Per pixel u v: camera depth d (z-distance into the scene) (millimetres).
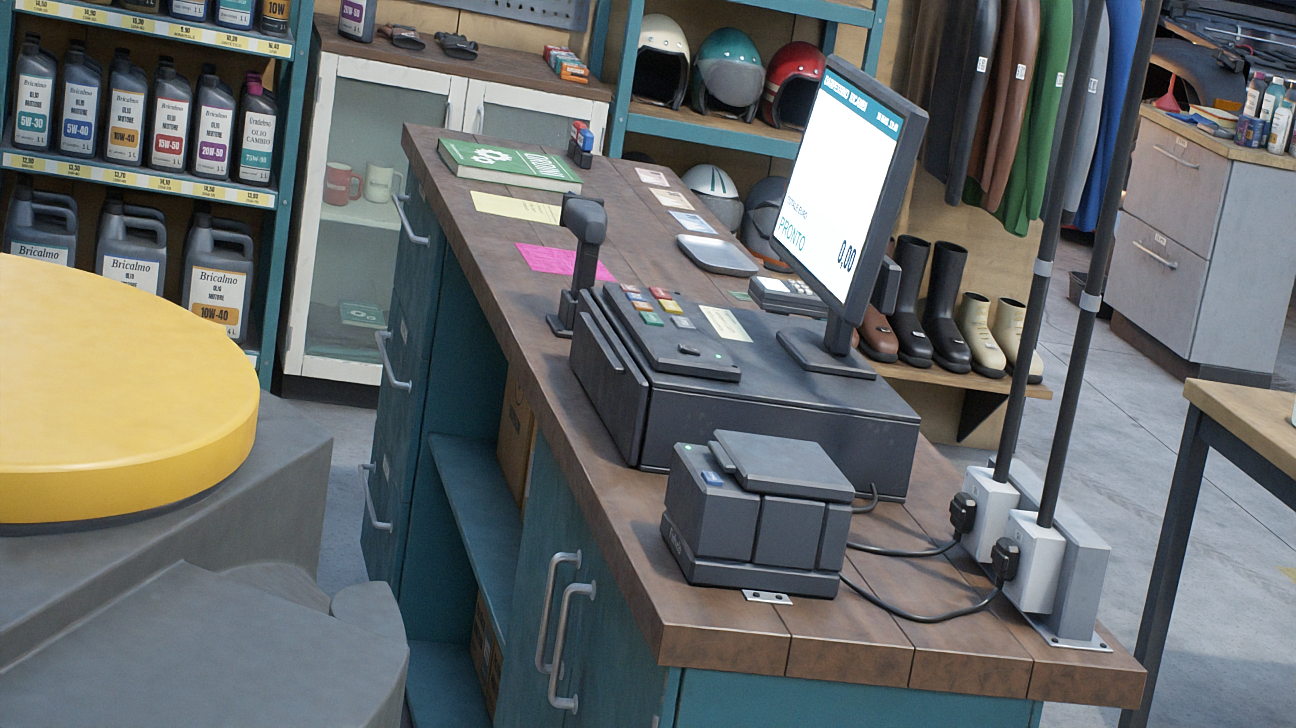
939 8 6070
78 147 5464
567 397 2948
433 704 3999
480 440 4153
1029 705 2452
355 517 5124
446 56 5716
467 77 6065
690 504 2411
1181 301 8294
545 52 6028
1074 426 7380
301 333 5711
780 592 2429
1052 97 5944
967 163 5929
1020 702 2448
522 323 3246
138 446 1503
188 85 5598
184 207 5960
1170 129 8454
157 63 5835
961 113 5926
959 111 5940
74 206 5674
